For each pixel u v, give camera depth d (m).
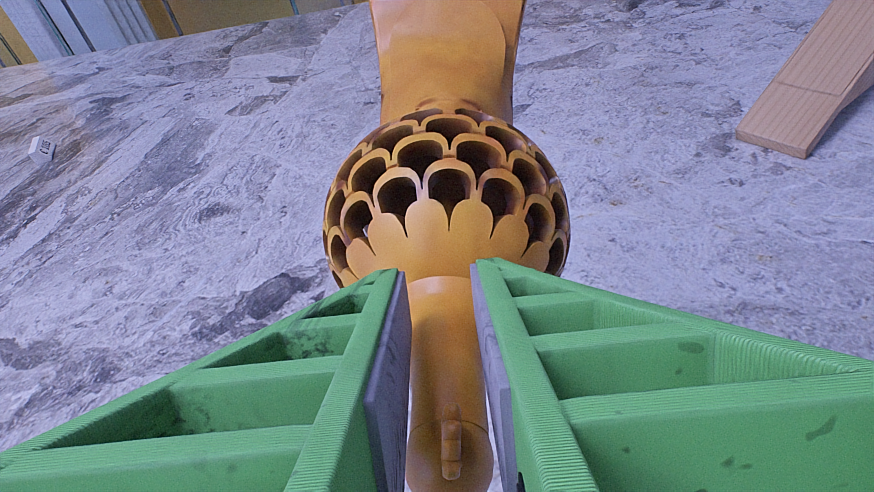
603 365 0.059
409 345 0.095
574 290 0.077
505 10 0.169
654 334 0.059
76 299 0.489
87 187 0.618
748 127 0.460
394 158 0.120
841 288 0.357
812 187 0.421
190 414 0.060
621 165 0.478
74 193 0.614
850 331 0.336
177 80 0.773
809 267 0.372
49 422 0.401
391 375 0.067
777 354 0.052
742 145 0.467
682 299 0.373
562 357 0.058
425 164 0.151
